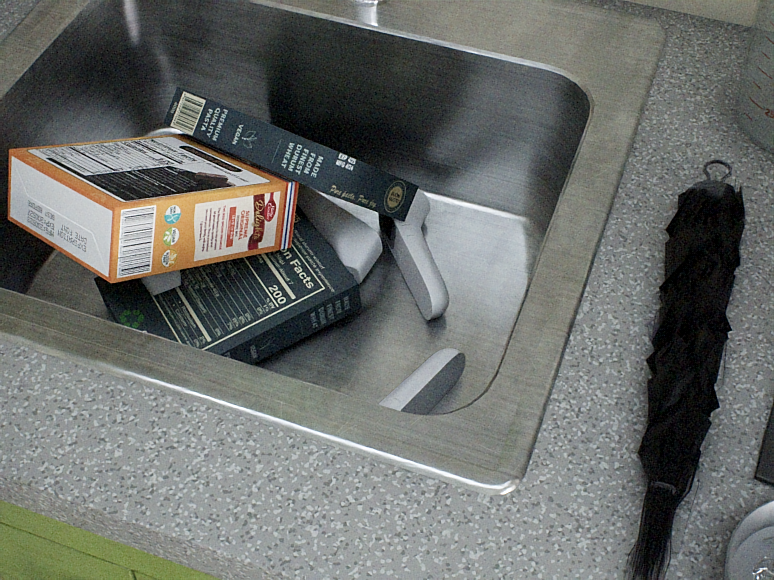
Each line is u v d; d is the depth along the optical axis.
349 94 1.015
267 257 0.948
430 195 1.061
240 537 0.639
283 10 0.976
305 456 0.674
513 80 0.941
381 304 0.974
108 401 0.700
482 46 0.937
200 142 0.972
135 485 0.661
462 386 0.916
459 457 0.672
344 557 0.631
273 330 0.904
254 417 0.691
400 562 0.629
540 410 0.693
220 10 1.001
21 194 0.869
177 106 0.960
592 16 0.965
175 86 1.085
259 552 0.633
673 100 0.895
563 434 0.686
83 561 0.847
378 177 0.924
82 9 0.974
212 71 1.056
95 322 0.739
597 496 0.657
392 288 0.986
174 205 0.818
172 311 0.918
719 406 0.683
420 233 0.988
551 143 0.967
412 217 0.997
